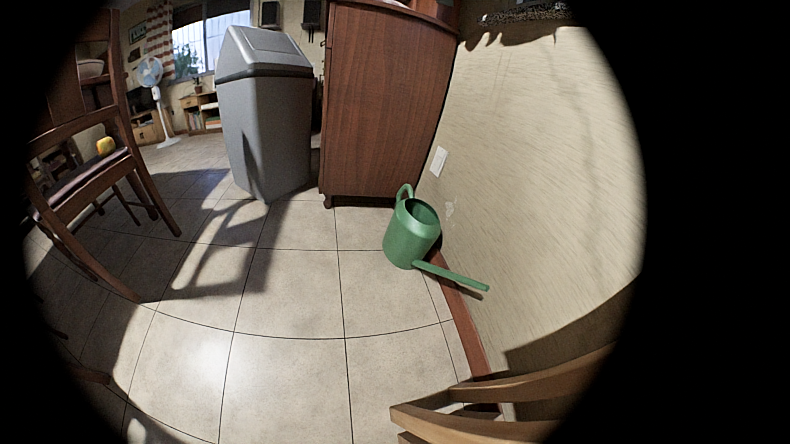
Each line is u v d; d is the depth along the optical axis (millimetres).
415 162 690
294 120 718
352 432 214
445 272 403
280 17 1332
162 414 139
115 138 363
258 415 226
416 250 531
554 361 105
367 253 666
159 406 152
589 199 111
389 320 460
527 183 253
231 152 793
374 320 461
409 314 474
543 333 157
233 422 196
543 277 197
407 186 626
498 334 272
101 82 196
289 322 439
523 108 227
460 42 350
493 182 358
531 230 243
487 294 346
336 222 793
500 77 262
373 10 315
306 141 852
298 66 571
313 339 407
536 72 160
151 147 1742
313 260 622
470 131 423
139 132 1641
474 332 344
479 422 80
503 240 322
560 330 123
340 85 488
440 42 365
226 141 773
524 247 258
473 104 387
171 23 928
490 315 317
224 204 828
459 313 426
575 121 114
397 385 307
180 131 2141
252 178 779
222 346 346
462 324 400
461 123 457
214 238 646
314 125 2390
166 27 923
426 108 535
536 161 224
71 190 151
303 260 618
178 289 442
